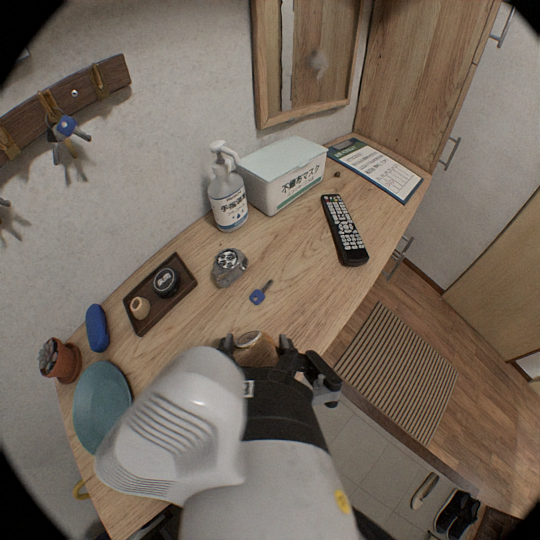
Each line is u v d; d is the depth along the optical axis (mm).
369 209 481
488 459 673
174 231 433
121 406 231
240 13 215
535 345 752
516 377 936
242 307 345
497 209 743
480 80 474
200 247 411
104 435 197
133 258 372
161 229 400
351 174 563
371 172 570
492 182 699
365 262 380
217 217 397
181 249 408
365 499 700
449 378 1034
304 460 61
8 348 162
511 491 493
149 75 198
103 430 201
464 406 915
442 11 243
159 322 322
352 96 621
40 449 255
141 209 334
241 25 234
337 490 52
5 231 126
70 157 174
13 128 84
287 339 232
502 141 551
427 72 400
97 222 265
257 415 81
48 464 289
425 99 465
